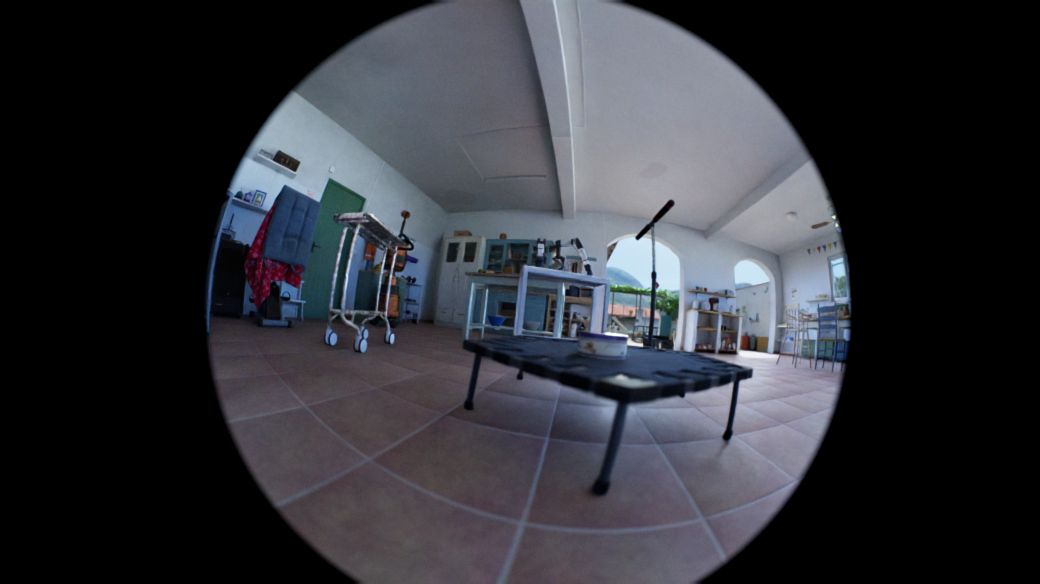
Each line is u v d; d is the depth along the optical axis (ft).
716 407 2.562
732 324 12.447
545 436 2.076
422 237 15.222
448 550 0.576
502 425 2.244
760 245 11.690
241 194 2.171
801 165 2.621
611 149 8.419
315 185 5.800
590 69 4.150
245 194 2.370
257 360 1.551
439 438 1.731
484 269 15.872
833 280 4.769
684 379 1.421
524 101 6.181
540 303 14.396
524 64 4.273
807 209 4.724
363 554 0.348
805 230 6.312
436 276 17.731
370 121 6.065
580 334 2.580
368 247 10.117
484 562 0.544
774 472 0.674
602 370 1.643
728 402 2.678
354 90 3.858
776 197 5.405
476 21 2.312
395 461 1.207
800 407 1.503
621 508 0.960
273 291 3.758
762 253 12.074
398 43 2.474
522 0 1.442
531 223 16.421
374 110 5.453
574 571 0.501
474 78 4.884
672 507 0.848
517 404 2.951
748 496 0.615
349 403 1.814
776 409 1.818
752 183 6.304
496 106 6.498
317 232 6.740
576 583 0.422
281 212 3.164
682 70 2.846
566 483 1.295
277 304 3.862
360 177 8.325
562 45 3.173
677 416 2.468
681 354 3.091
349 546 0.349
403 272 13.782
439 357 5.277
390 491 0.881
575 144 8.608
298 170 4.571
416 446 1.499
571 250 15.714
